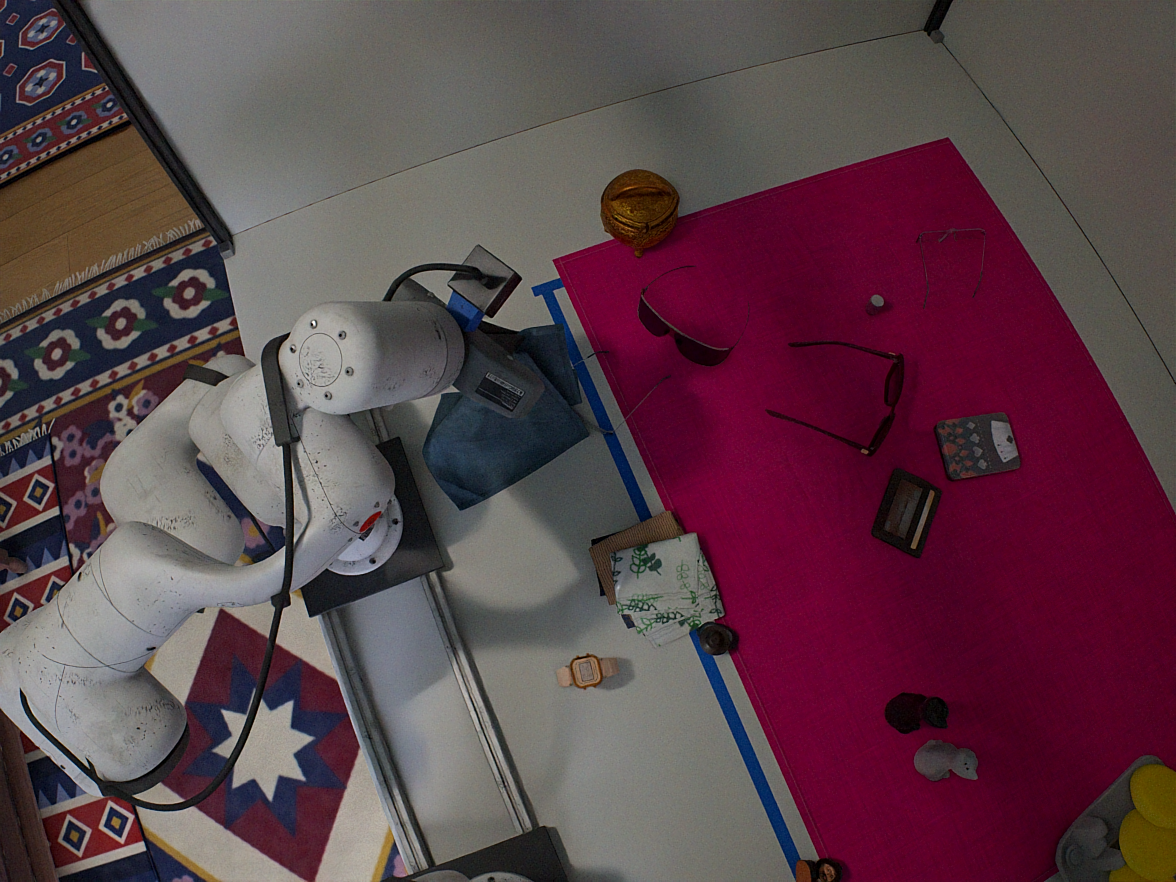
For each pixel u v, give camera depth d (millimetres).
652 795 872
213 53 807
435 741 887
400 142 1091
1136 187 999
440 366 566
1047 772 875
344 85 947
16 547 1760
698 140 1176
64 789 1568
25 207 2130
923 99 1224
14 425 1877
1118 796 858
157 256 2051
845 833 855
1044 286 1106
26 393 1909
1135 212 1020
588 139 1173
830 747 890
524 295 1080
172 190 2139
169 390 1917
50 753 547
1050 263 1122
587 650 927
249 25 796
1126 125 968
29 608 1709
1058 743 887
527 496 987
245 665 1697
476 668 917
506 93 1086
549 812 863
